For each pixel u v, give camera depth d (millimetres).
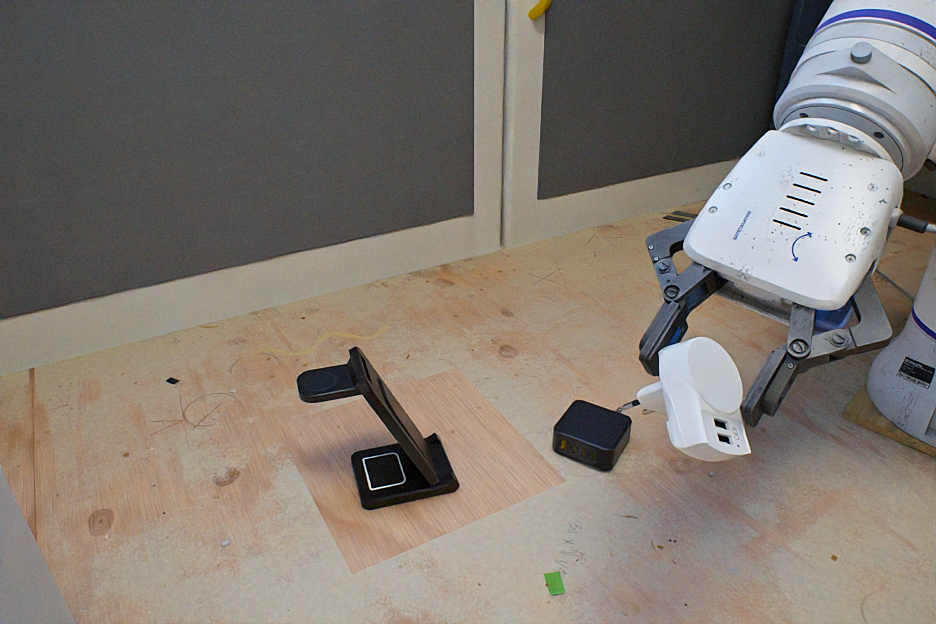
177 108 835
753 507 671
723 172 1403
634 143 1239
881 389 773
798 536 638
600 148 1204
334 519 661
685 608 572
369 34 914
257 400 826
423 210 1079
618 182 1262
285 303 1033
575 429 728
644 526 652
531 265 1144
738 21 1236
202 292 960
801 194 389
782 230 387
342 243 1037
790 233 384
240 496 687
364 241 1055
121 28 767
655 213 1345
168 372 876
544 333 958
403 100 980
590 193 1244
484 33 1001
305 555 623
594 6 1070
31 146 773
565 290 1068
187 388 846
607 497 685
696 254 409
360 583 596
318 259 1029
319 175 967
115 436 766
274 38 856
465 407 814
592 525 654
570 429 728
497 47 1022
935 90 376
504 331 962
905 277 1106
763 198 399
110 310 905
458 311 1012
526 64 1060
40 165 786
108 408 811
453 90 1013
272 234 970
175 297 943
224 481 706
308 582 597
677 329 412
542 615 568
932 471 711
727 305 1025
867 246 367
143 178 851
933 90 376
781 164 403
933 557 612
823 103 392
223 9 812
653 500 682
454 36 976
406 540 639
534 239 1225
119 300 906
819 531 643
